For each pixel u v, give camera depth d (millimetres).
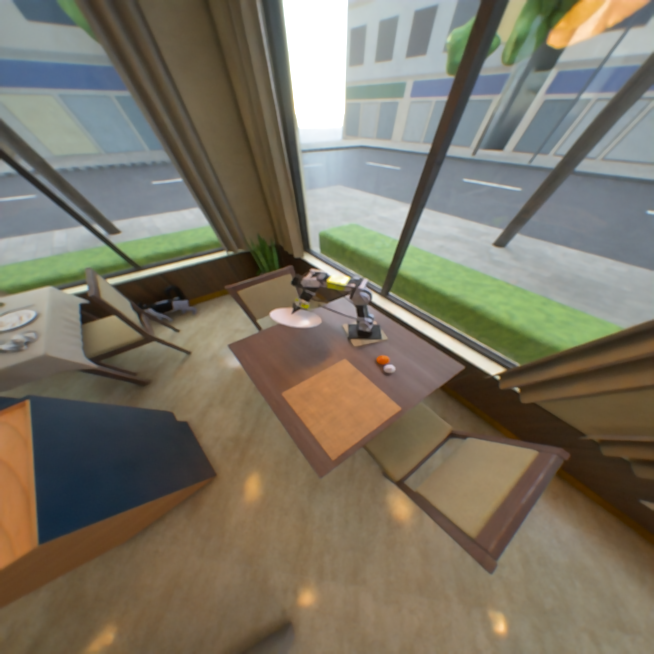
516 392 1059
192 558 979
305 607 883
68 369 1090
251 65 946
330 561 973
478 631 843
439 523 571
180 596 902
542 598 900
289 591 912
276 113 1047
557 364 771
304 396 835
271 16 881
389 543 1014
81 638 830
